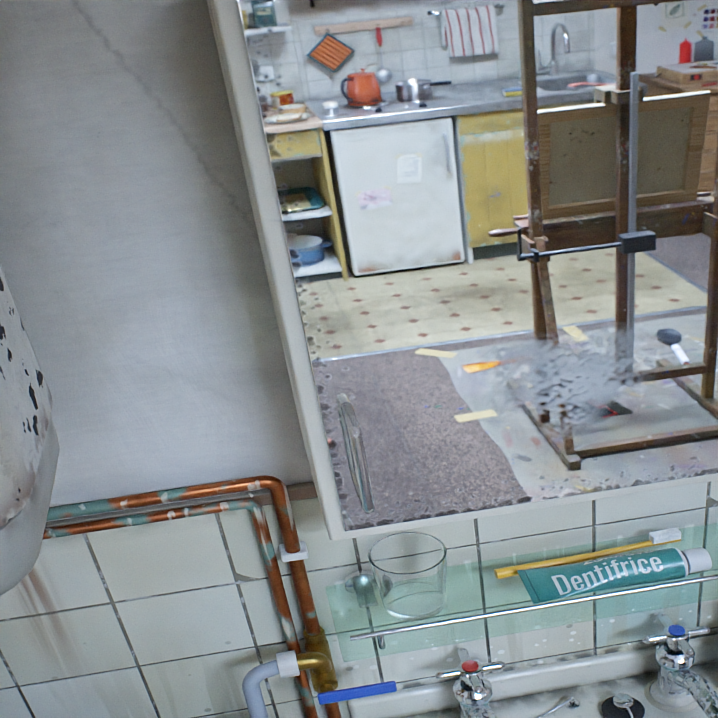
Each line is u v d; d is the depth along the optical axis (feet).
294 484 2.939
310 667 3.027
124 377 2.655
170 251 2.479
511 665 3.527
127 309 2.547
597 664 3.557
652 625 3.533
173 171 2.368
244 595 3.133
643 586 2.894
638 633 3.545
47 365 2.598
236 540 3.003
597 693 3.572
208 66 2.247
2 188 2.324
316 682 3.043
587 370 2.317
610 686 3.598
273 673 3.011
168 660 3.244
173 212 2.424
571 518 3.179
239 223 2.467
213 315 2.596
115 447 2.773
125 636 3.154
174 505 2.889
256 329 2.640
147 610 3.102
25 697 3.225
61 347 2.576
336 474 2.371
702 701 3.179
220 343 2.645
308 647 3.197
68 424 2.707
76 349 2.586
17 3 2.112
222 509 2.852
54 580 2.975
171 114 2.293
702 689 3.210
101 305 2.529
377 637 2.819
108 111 2.266
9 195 2.336
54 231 2.402
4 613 3.015
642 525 3.247
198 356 2.656
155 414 2.735
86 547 2.926
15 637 3.074
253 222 2.472
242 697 3.393
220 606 3.143
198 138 2.334
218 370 2.690
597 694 3.568
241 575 3.091
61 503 2.849
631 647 3.579
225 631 3.208
